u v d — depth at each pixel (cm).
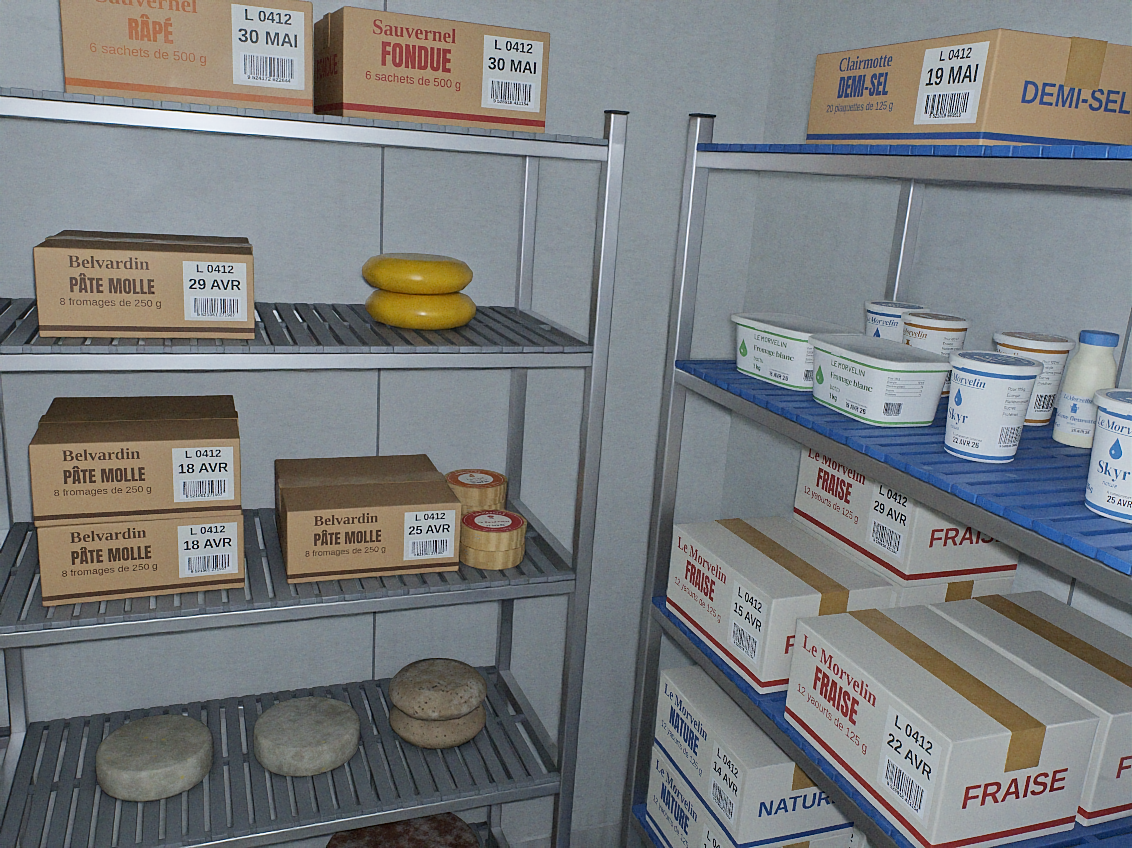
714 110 214.8
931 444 119.1
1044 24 148.3
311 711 193.4
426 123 147.3
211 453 154.8
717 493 242.0
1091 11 140.7
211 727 196.5
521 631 232.6
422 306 167.5
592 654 241.6
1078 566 88.2
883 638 127.0
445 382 209.4
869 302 158.0
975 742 105.6
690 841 161.5
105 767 172.9
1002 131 105.4
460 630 226.7
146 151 177.8
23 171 172.0
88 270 142.1
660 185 214.9
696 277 157.2
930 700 112.5
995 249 158.3
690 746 160.4
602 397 169.8
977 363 108.4
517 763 191.6
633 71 206.0
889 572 146.7
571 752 187.7
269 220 188.3
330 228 192.7
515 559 178.9
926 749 108.3
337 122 142.8
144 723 186.0
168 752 177.6
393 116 153.5
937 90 110.8
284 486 173.8
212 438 154.7
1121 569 84.1
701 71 211.3
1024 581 154.9
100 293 143.3
